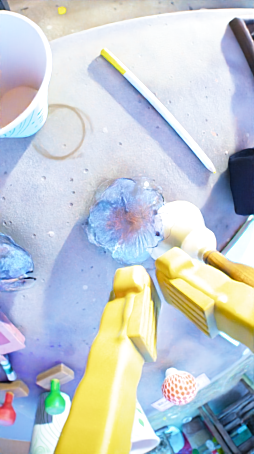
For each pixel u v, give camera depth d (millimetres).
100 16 986
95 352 61
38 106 118
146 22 219
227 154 262
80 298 225
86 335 231
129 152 227
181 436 1488
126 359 56
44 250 211
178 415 1492
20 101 187
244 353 329
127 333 65
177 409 1464
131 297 85
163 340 264
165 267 91
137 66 221
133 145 228
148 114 229
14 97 185
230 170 235
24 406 213
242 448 925
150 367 265
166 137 237
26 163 200
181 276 87
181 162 244
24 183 201
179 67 235
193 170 249
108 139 220
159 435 1455
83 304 227
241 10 258
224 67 253
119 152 224
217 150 257
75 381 233
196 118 245
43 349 217
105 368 54
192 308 74
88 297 228
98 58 209
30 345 212
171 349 271
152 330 75
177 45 232
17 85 181
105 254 229
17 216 201
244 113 266
